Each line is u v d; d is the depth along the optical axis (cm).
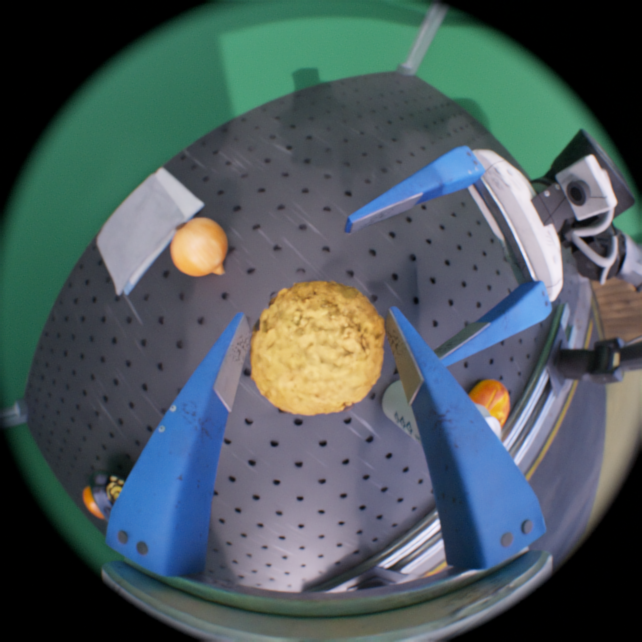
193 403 6.6
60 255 20.2
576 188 5.6
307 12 12.1
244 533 25.9
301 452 28.6
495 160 9.9
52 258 18.6
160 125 20.9
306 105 33.4
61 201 14.4
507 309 10.9
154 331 27.2
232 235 29.6
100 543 15.7
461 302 33.4
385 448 30.0
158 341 27.2
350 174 32.7
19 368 16.5
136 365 26.3
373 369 11.1
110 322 26.0
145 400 26.1
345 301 11.2
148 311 27.2
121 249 25.9
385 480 29.6
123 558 17.6
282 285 30.0
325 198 31.8
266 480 27.5
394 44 26.9
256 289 29.5
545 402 32.7
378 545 28.4
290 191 31.2
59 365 23.0
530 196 9.8
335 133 33.3
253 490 27.1
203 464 5.7
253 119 31.6
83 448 22.3
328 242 31.3
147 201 26.9
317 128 33.0
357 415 29.9
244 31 12.5
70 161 11.5
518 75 16.9
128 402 25.5
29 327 18.1
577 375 27.8
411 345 8.9
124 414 25.2
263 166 31.0
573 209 7.2
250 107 31.2
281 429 28.5
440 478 5.4
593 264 10.6
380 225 32.5
